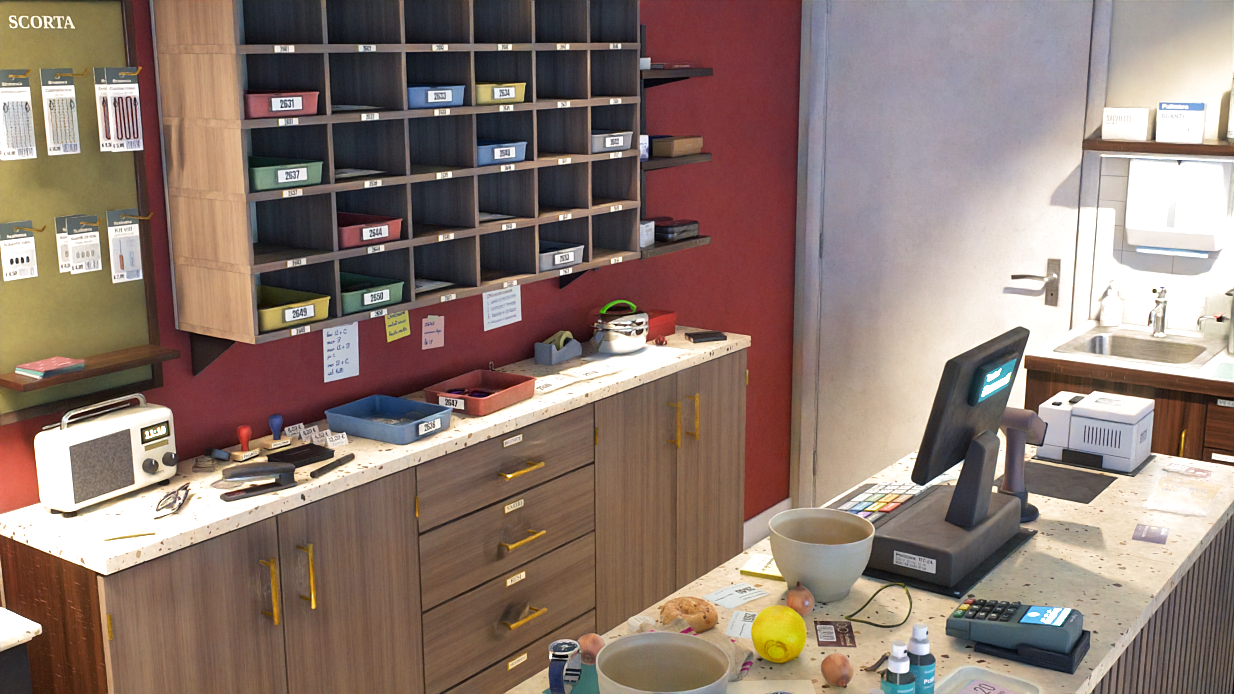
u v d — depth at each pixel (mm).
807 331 4762
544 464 3093
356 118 2663
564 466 3227
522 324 3561
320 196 2656
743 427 3916
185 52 2494
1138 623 1976
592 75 3502
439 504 2878
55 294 2430
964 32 4246
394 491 2760
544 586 3222
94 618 2257
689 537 3745
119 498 2499
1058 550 2225
